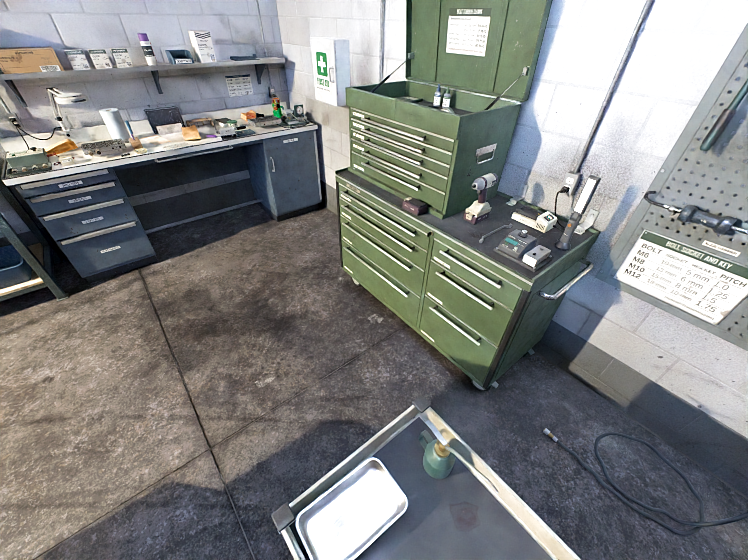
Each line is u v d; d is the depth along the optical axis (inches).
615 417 72.66
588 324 72.03
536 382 79.30
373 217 78.35
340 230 93.91
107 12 92.85
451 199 63.42
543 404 74.83
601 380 74.94
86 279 103.99
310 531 30.04
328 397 75.34
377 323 93.57
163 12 99.92
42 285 94.49
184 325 91.82
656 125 50.51
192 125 115.20
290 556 53.24
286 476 62.39
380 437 35.28
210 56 105.27
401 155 65.77
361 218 79.70
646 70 48.97
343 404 74.05
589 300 69.74
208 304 98.52
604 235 62.44
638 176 54.78
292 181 129.58
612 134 55.29
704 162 47.33
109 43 96.16
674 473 63.89
